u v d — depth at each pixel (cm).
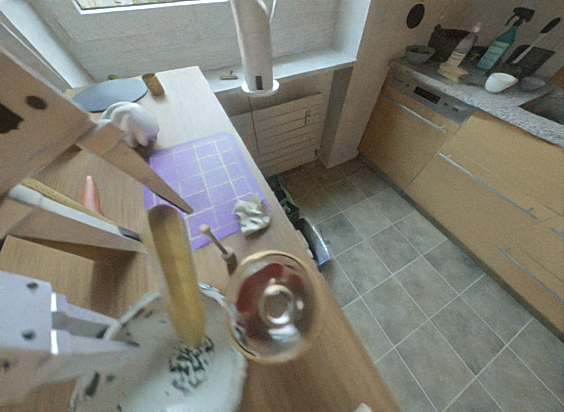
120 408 17.5
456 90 96.1
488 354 102.5
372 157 170.5
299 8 95.3
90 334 17.8
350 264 131.5
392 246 139.1
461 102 98.4
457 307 115.8
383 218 153.2
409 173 142.7
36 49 55.1
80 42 72.4
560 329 98.4
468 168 107.2
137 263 28.1
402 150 140.4
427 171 129.5
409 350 103.7
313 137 154.5
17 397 11.8
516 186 92.1
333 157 176.4
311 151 168.2
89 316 17.6
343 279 125.6
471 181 108.3
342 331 23.1
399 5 96.4
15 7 53.9
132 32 75.4
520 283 106.3
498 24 112.1
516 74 96.8
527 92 93.4
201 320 10.3
